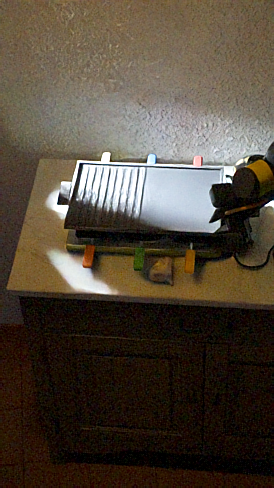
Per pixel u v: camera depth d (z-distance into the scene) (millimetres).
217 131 2392
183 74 2271
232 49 2203
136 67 2270
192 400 2446
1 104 2400
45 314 2290
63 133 2451
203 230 2163
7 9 2187
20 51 2271
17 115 2422
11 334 3118
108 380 2482
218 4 2119
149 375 2446
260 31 2160
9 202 2665
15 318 3069
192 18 2152
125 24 2183
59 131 2447
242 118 2352
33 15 2191
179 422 2597
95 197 2249
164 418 2591
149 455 2845
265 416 2530
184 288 2173
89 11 2167
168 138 2426
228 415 2557
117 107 2368
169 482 2782
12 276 2219
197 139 2419
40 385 2526
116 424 2652
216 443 2651
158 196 2246
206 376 2415
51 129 2445
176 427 2630
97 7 2157
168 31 2185
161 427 2638
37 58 2281
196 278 2193
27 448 2878
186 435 2637
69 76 2311
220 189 1928
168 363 2397
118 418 2616
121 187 2272
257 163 1888
